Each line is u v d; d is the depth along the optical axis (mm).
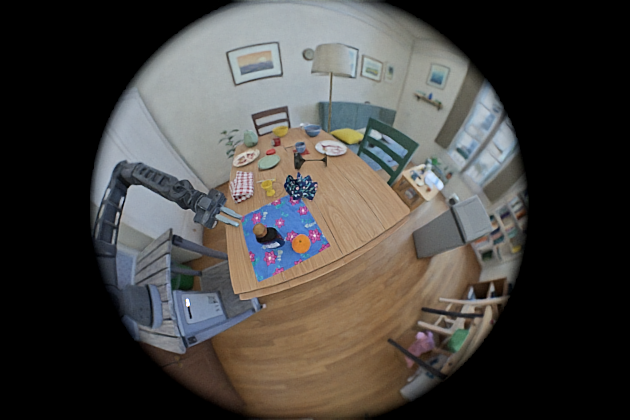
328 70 433
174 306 151
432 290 627
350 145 1268
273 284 286
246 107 952
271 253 338
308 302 784
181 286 600
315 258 327
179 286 574
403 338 413
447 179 1111
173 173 760
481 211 256
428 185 917
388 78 925
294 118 1337
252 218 410
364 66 773
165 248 239
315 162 578
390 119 1547
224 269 791
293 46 476
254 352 462
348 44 483
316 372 357
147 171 139
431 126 1062
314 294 822
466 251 700
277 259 328
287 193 469
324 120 1321
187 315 176
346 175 516
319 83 977
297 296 816
